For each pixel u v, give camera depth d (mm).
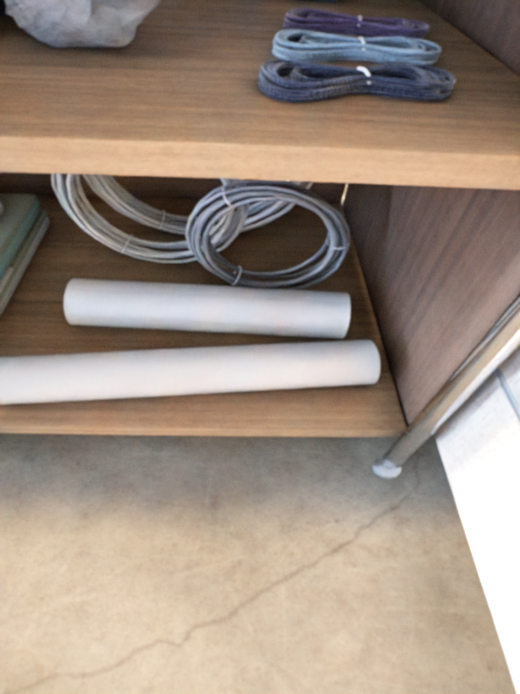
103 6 430
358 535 535
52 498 549
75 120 241
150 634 457
